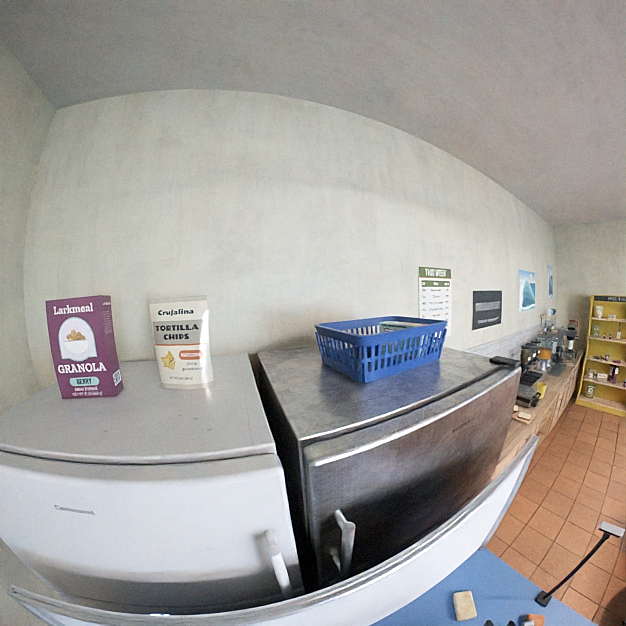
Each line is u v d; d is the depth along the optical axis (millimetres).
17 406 263
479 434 477
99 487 182
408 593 363
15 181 392
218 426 384
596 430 1425
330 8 406
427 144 1343
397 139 1237
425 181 1337
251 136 923
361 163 1149
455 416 415
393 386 549
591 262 2057
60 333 376
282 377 659
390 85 842
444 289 1433
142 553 197
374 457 338
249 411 450
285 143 987
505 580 343
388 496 367
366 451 330
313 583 415
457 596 358
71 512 155
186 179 842
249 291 993
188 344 553
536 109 668
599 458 1039
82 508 165
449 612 310
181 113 777
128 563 183
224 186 909
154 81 630
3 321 432
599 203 1341
